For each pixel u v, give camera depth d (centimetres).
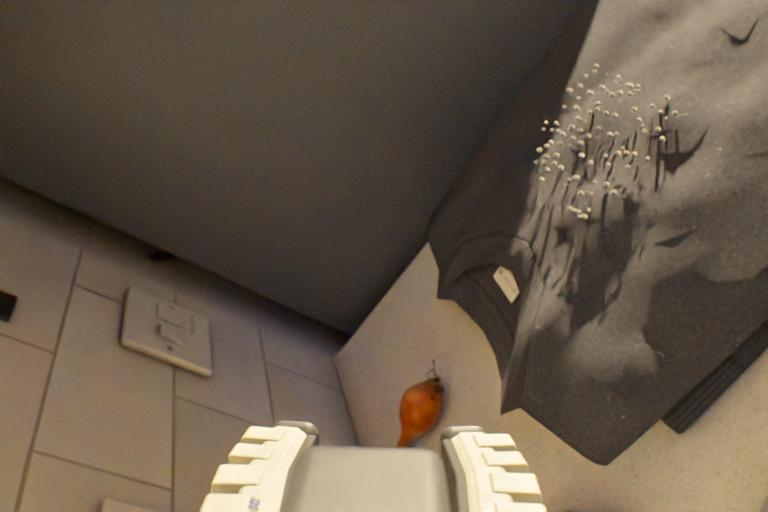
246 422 59.0
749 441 37.6
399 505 8.9
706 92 43.5
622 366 40.0
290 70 63.6
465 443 18.4
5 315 50.4
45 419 45.5
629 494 42.0
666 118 43.5
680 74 45.6
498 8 65.6
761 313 36.3
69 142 61.8
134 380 54.3
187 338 62.2
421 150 71.1
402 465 10.0
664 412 38.5
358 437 67.8
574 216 47.8
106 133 62.3
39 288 56.1
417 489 9.3
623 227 43.8
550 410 44.0
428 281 70.3
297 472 9.8
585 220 46.0
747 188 38.2
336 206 71.9
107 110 61.3
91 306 58.6
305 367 73.0
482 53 67.5
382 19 63.4
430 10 64.1
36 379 47.9
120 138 62.8
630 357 40.0
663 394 38.4
